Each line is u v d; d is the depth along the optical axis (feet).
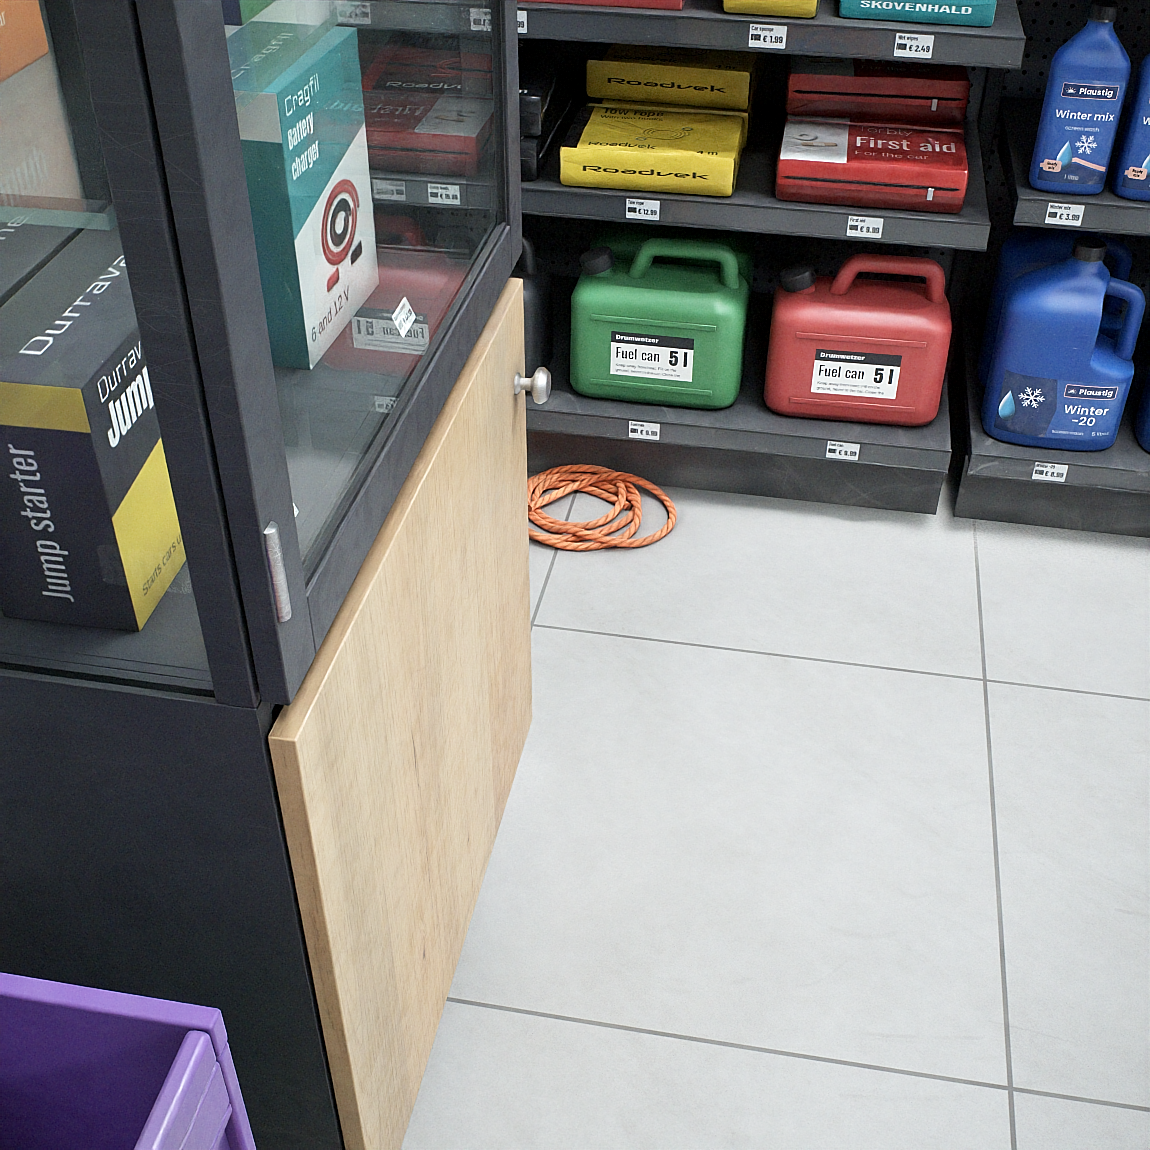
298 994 3.145
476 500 3.932
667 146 6.156
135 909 3.063
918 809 5.322
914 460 6.545
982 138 6.949
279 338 3.570
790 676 5.925
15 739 2.784
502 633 4.535
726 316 6.445
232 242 2.088
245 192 2.113
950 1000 4.639
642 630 6.163
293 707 2.712
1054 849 5.164
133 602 2.728
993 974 4.722
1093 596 6.365
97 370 2.486
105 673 2.678
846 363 6.468
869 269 6.381
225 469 2.274
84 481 2.558
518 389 4.271
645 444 6.936
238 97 3.194
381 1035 3.554
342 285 3.735
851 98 6.315
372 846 3.264
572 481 7.097
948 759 5.535
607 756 5.544
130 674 2.676
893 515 6.869
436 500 3.485
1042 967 4.744
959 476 7.147
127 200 2.000
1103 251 6.040
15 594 2.764
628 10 5.758
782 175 6.070
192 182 1.971
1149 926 4.881
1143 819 5.282
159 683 2.692
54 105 4.001
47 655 2.719
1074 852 5.152
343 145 3.603
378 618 3.096
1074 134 5.742
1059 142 5.774
